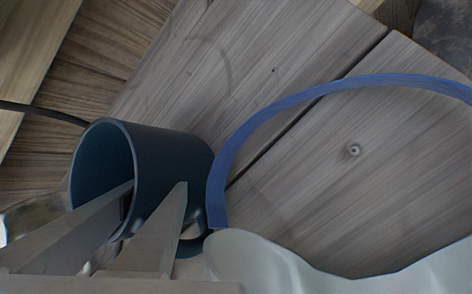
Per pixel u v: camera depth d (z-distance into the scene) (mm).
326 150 173
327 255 166
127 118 304
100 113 391
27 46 220
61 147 398
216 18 241
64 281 54
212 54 239
